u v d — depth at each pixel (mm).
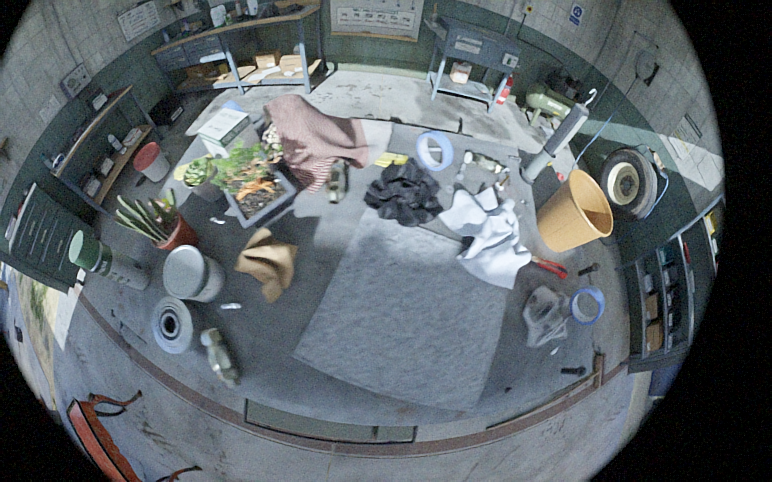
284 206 427
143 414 447
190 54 1707
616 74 946
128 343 739
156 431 399
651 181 585
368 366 274
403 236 403
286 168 501
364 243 395
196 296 280
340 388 256
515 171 508
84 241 174
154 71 1771
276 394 242
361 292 345
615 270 954
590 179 314
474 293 335
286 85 2311
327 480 435
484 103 2213
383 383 256
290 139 427
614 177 1097
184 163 519
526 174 477
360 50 2243
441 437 589
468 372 253
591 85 1440
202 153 538
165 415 516
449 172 499
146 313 286
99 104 977
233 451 489
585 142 1732
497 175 497
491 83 2212
